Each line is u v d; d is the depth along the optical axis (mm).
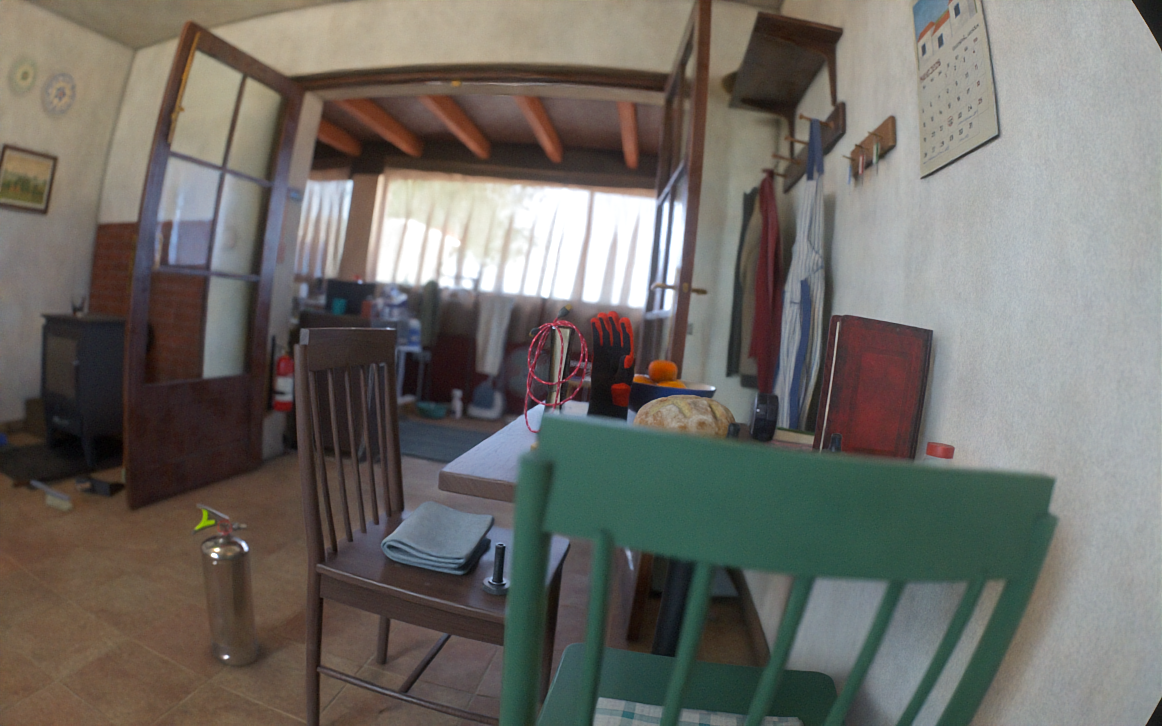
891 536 328
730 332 2214
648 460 366
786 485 341
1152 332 344
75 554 1502
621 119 4139
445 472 701
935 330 876
